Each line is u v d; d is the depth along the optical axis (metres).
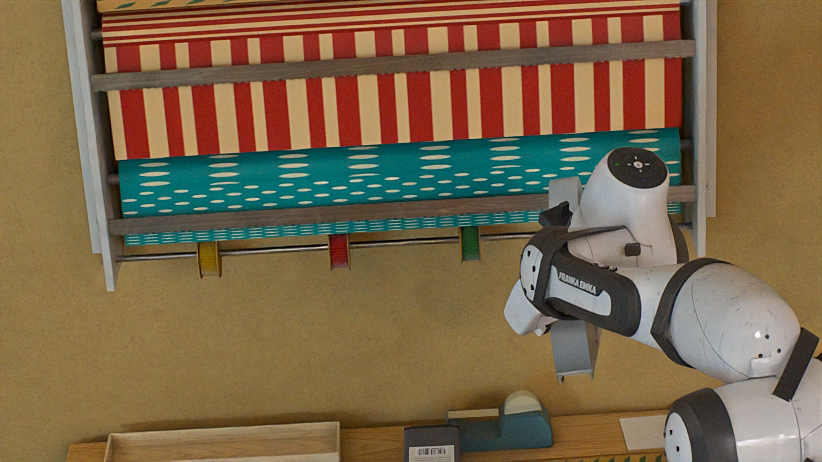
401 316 2.992
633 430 2.992
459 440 2.879
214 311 2.981
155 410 3.048
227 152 2.761
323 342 3.007
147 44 2.708
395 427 3.040
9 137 2.859
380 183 2.794
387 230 2.816
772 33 2.823
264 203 2.799
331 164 2.786
